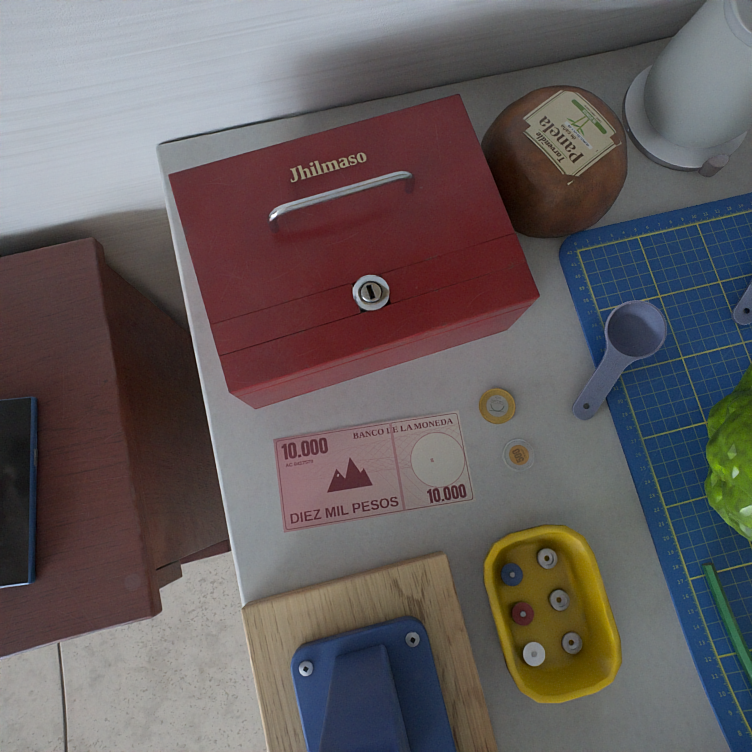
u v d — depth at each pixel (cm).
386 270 34.2
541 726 36.4
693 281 42.4
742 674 36.9
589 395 39.9
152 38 35.1
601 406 40.6
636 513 39.1
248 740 107.7
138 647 110.8
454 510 39.0
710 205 43.6
